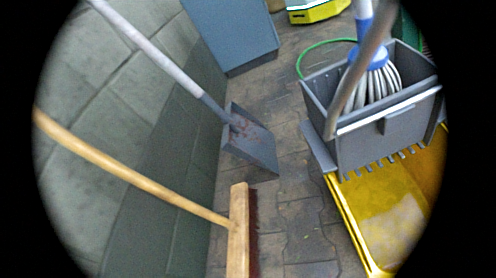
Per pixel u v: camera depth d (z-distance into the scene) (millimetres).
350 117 296
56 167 315
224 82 1404
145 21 712
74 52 404
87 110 412
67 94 371
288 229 596
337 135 299
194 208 444
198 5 1085
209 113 1018
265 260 564
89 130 405
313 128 458
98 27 489
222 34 1220
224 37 1235
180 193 633
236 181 818
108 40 517
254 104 1123
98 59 471
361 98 327
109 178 419
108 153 435
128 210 439
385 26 104
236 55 1329
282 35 1589
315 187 642
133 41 455
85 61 431
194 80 970
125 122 504
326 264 481
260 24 1167
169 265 492
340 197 341
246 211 597
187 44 1002
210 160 881
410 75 343
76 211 326
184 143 736
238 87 1347
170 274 487
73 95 385
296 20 1516
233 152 634
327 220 557
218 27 1186
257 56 1331
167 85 741
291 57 1277
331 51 1110
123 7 607
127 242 407
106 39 510
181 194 641
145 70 644
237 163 883
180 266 525
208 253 663
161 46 775
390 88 307
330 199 593
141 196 488
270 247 583
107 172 419
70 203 320
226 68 1406
